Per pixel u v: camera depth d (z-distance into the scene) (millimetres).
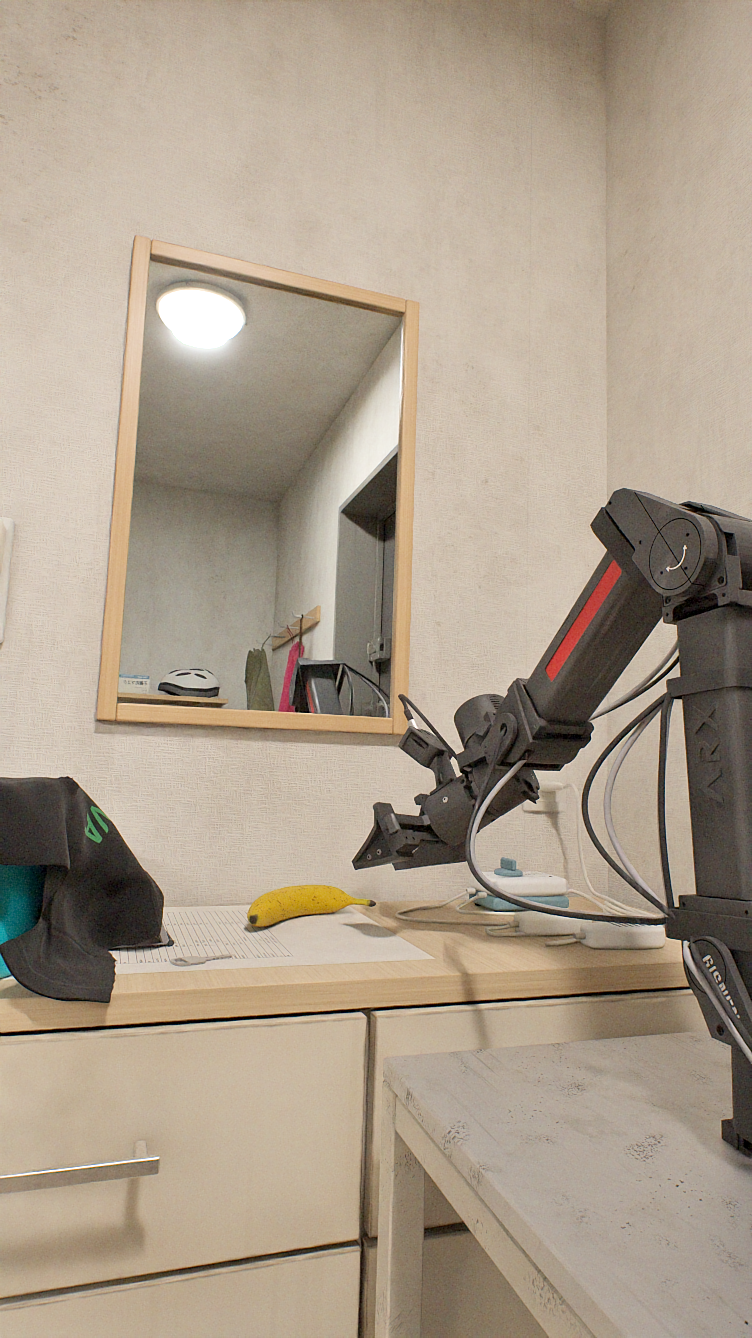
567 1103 521
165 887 959
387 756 1069
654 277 1156
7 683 926
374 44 1181
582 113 1296
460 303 1182
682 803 1021
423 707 1093
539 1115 501
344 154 1145
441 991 671
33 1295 551
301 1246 604
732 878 482
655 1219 388
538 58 1279
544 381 1216
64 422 978
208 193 1071
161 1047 587
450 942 799
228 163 1085
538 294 1229
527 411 1200
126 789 956
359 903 932
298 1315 597
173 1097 586
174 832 969
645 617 621
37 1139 554
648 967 739
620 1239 370
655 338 1143
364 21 1180
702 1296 331
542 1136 472
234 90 1100
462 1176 457
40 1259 547
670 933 510
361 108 1162
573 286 1253
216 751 996
